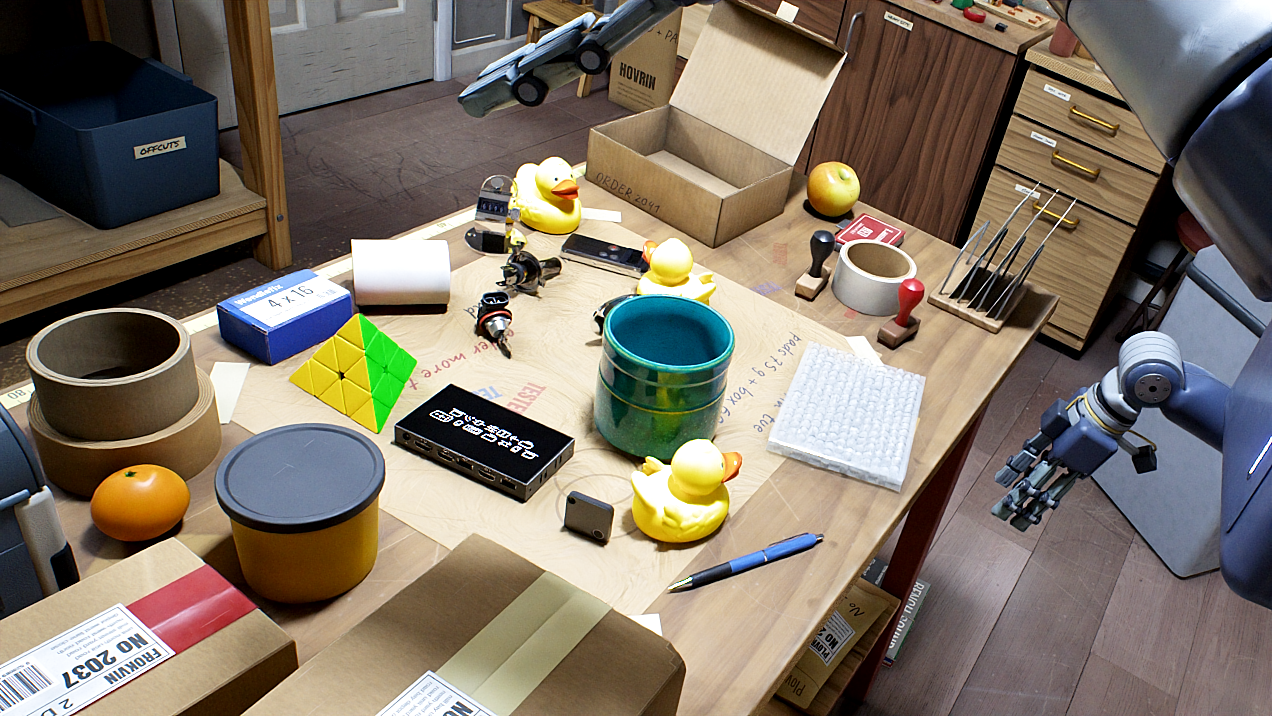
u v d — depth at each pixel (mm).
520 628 557
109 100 2082
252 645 555
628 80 3338
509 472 760
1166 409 1057
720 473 766
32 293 1768
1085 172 2536
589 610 579
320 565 630
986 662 1866
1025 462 1202
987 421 2496
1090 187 2548
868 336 1091
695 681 681
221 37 2485
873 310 1123
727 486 841
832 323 1092
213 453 717
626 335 856
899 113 2682
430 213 2564
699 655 698
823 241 1089
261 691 562
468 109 447
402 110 2960
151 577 571
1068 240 2636
